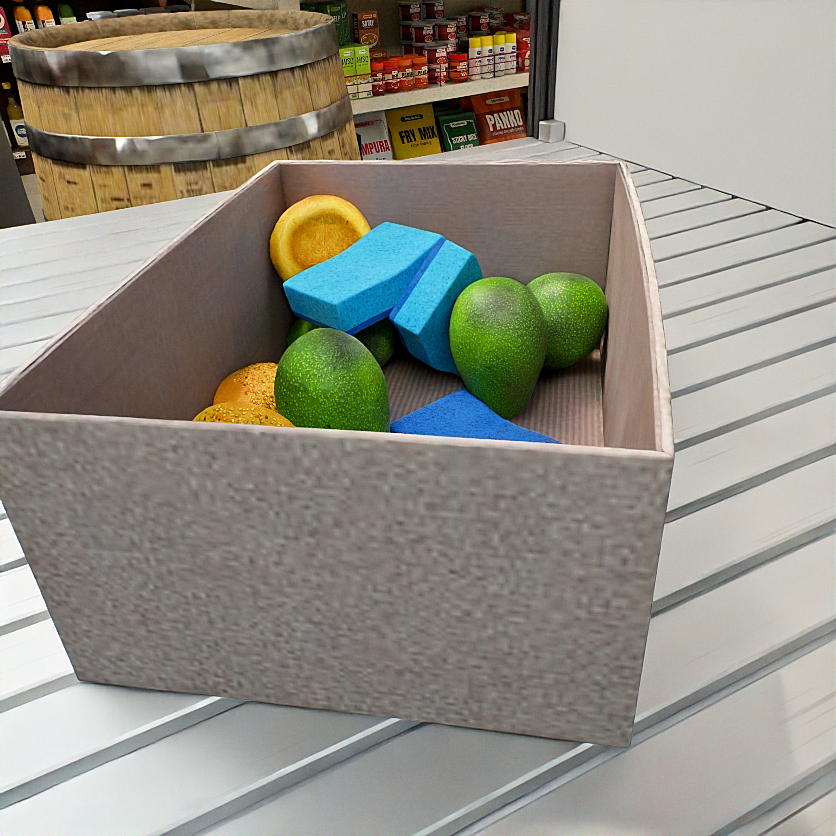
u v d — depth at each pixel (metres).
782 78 0.814
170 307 0.423
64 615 0.338
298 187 0.571
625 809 0.301
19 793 0.326
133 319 0.387
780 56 0.809
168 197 1.342
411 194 0.560
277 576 0.302
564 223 0.552
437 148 2.672
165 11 2.545
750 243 0.785
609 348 0.505
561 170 0.532
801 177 0.825
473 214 0.560
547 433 0.508
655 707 0.338
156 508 0.293
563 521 0.262
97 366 0.358
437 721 0.334
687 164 0.962
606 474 0.249
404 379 0.576
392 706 0.334
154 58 1.245
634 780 0.311
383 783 0.314
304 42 1.365
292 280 0.523
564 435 0.505
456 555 0.280
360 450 0.262
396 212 0.569
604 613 0.282
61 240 0.889
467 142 2.705
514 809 0.315
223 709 0.358
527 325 0.469
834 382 0.556
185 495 0.287
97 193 1.360
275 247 0.546
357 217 0.560
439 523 0.273
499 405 0.503
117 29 1.667
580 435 0.504
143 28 1.699
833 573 0.400
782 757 0.317
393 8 2.629
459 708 0.326
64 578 0.324
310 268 0.532
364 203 0.569
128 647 0.343
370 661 0.320
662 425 0.257
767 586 0.394
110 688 0.360
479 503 0.265
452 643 0.305
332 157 1.478
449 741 0.329
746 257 0.755
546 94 1.158
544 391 0.552
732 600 0.387
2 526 0.463
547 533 0.266
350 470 0.267
